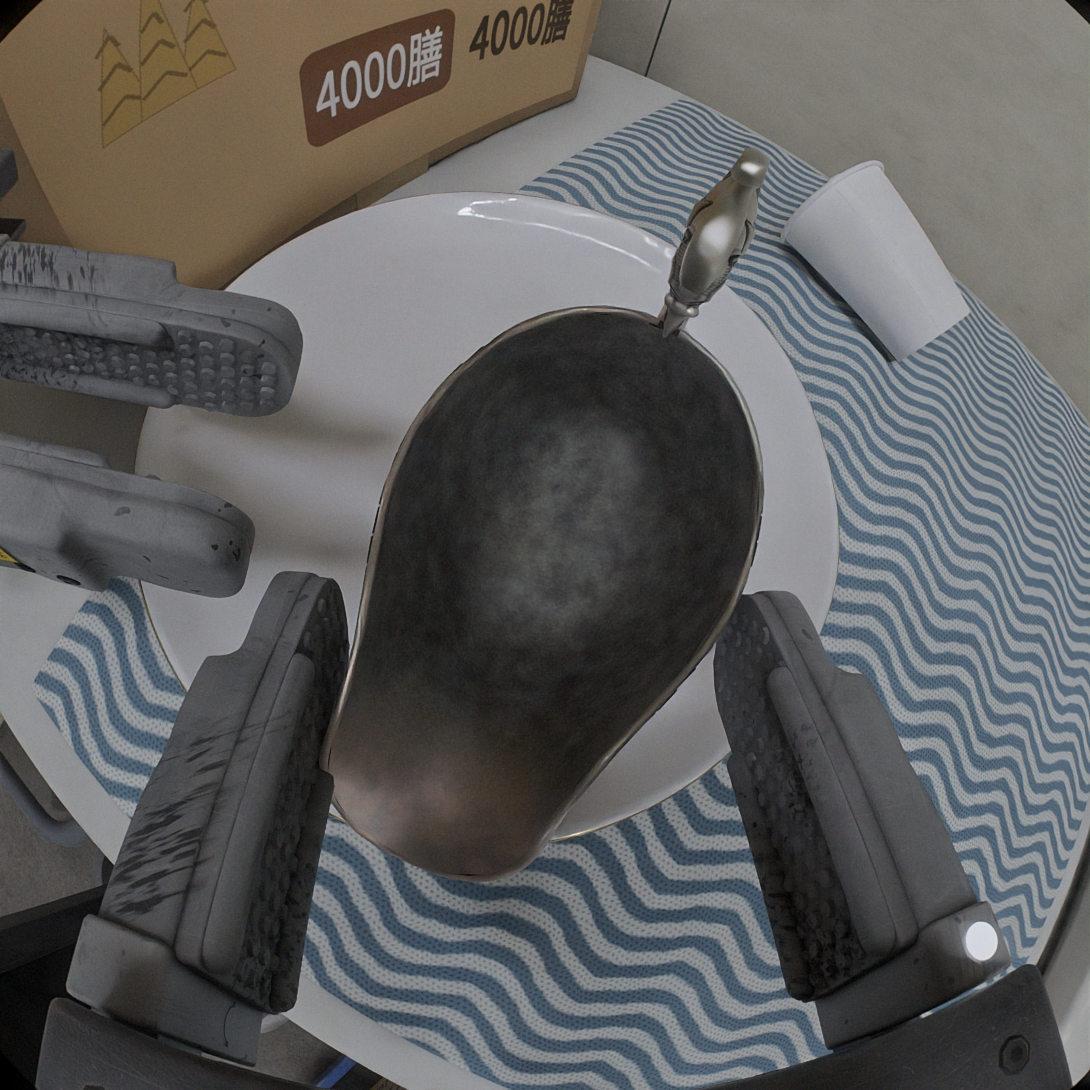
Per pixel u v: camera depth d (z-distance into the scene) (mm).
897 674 206
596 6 230
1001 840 188
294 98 153
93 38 67
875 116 321
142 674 160
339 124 183
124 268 72
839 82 315
